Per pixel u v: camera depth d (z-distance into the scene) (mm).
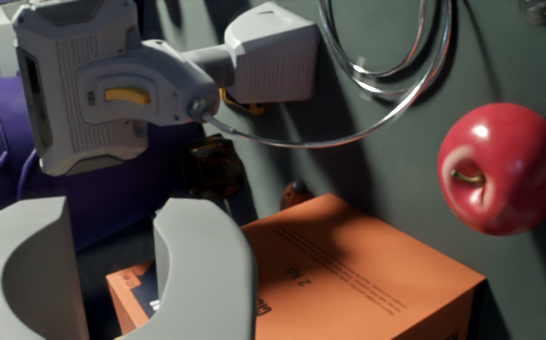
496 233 278
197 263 105
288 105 559
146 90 425
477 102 342
